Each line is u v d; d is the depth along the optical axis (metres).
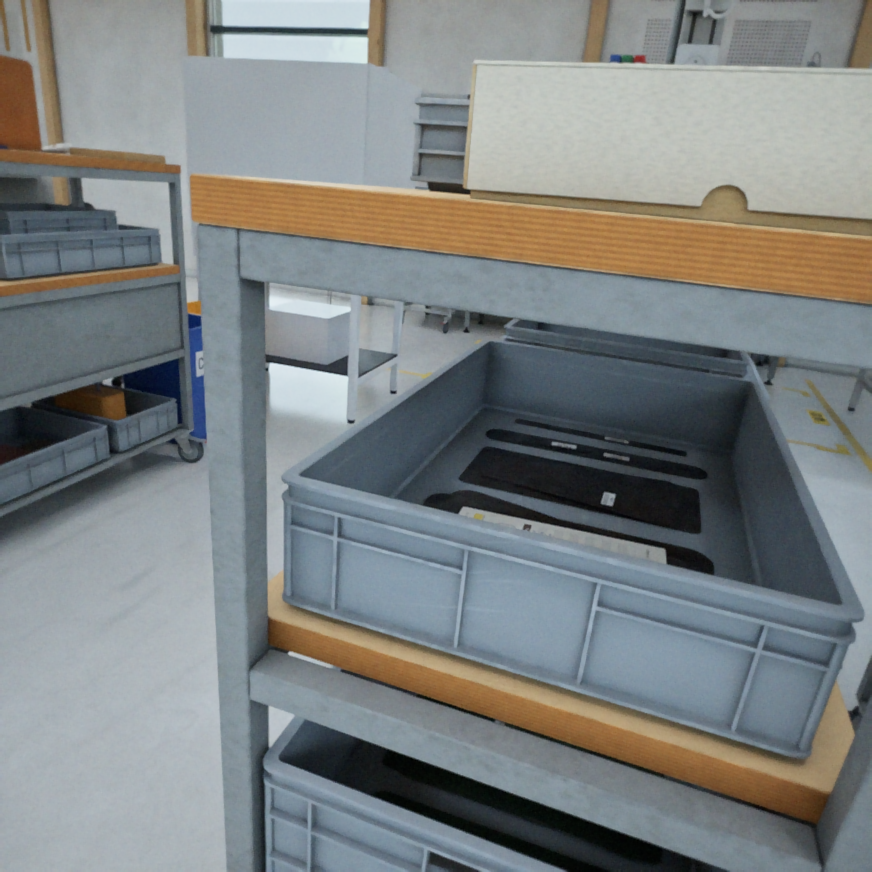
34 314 1.820
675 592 0.421
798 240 0.295
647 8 4.770
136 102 6.401
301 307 3.343
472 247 0.345
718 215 0.329
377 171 2.823
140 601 1.743
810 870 0.398
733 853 0.413
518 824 0.695
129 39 6.215
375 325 5.328
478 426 0.961
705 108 0.313
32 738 1.308
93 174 1.898
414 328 5.347
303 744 0.610
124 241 2.112
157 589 1.798
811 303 0.303
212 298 0.412
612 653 0.455
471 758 0.462
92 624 1.642
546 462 0.844
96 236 2.001
